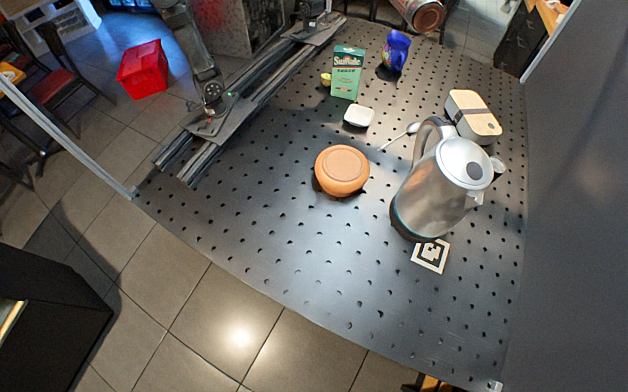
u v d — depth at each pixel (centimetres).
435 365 44.4
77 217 136.2
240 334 111.0
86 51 246.8
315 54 93.3
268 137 72.1
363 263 55.2
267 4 199.6
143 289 118.2
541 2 116.4
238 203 61.7
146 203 61.0
